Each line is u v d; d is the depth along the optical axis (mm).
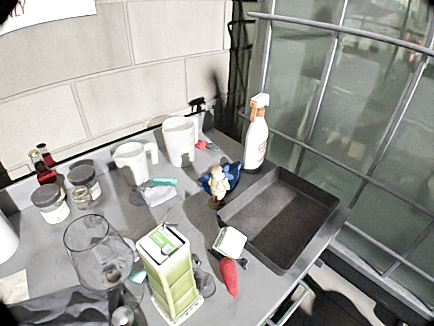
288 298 1058
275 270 491
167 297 352
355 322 1164
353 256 875
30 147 614
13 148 580
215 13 828
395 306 784
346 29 568
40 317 386
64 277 470
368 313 1200
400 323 1091
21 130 576
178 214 633
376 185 682
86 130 720
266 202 677
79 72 618
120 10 609
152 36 714
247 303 456
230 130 1247
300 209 660
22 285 438
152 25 695
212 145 866
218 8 825
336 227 616
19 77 514
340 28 578
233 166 784
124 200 665
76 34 563
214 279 494
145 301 448
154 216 624
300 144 840
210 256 538
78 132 699
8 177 599
